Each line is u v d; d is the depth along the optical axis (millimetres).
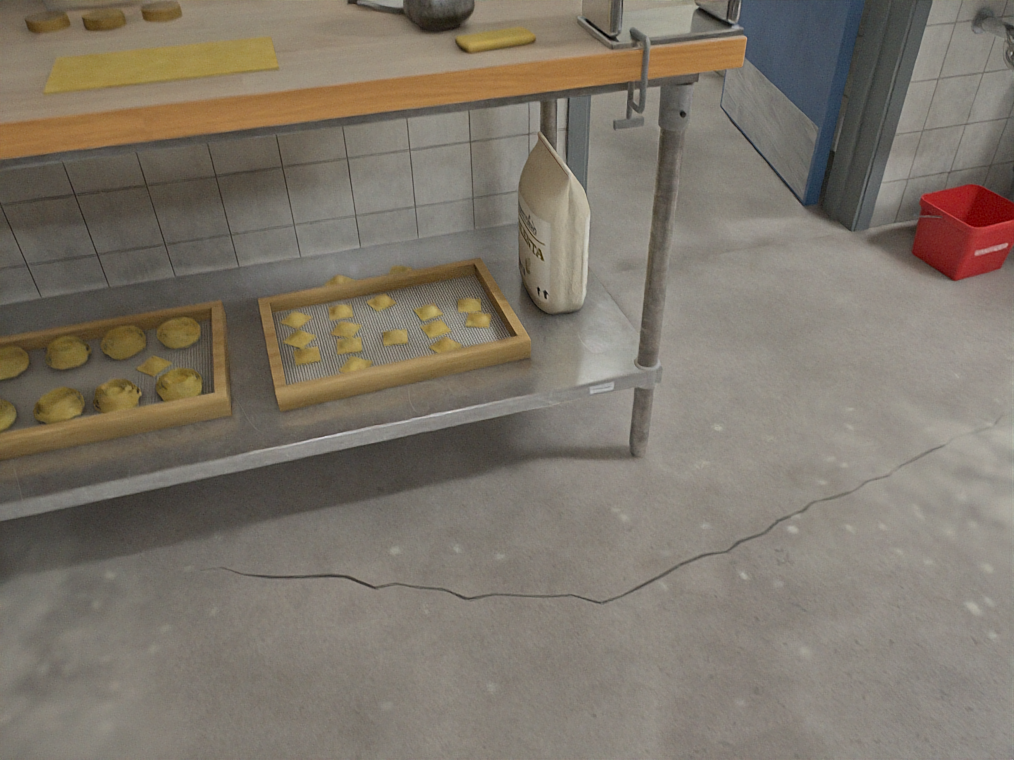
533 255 1733
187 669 1422
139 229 1922
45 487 1416
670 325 2192
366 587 1550
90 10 1384
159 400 1567
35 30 1287
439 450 1834
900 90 2299
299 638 1466
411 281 1857
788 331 2164
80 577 1578
